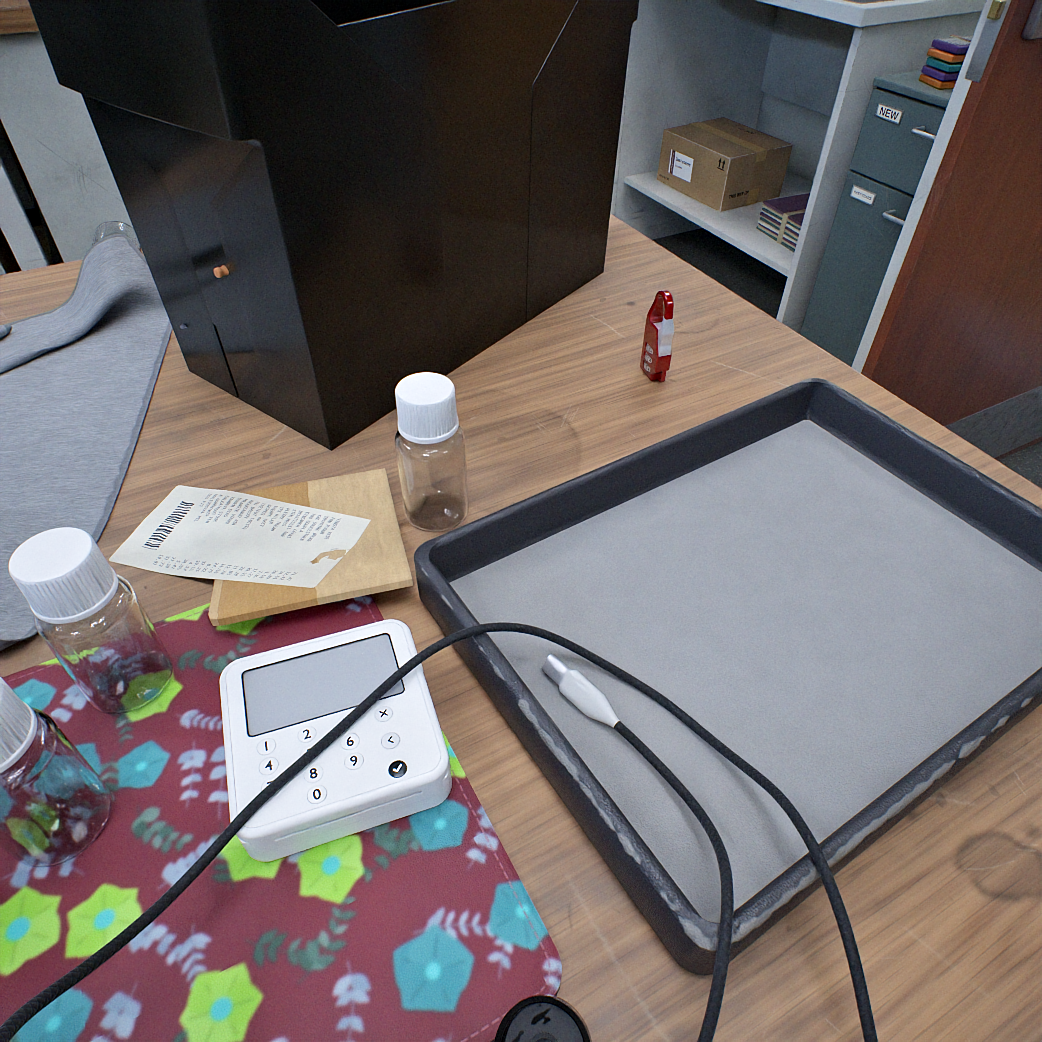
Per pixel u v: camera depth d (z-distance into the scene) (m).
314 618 0.374
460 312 0.522
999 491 0.405
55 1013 0.252
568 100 0.513
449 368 0.540
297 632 0.368
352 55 0.361
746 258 2.651
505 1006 0.255
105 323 0.587
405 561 0.391
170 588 0.393
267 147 0.347
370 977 0.261
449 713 0.341
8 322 0.589
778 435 0.482
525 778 0.319
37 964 0.262
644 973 0.266
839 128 1.739
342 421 0.473
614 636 0.364
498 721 0.338
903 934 0.276
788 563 0.401
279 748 0.295
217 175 0.380
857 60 1.640
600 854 0.290
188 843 0.293
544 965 0.264
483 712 0.342
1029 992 0.263
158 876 0.284
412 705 0.310
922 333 1.287
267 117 0.340
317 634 0.367
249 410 0.508
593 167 0.574
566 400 0.520
